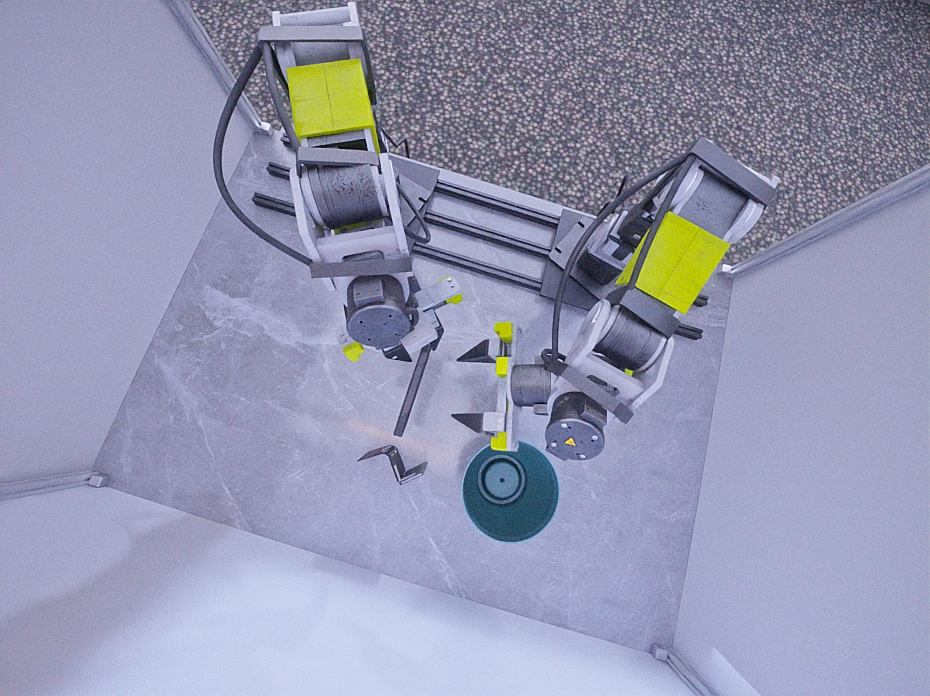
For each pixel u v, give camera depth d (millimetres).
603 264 653
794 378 556
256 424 654
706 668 550
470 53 1938
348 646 421
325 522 631
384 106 1844
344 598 515
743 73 2028
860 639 381
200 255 706
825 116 2009
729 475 622
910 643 342
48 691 268
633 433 692
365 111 297
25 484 507
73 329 529
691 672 558
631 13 2060
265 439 651
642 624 631
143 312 636
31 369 490
